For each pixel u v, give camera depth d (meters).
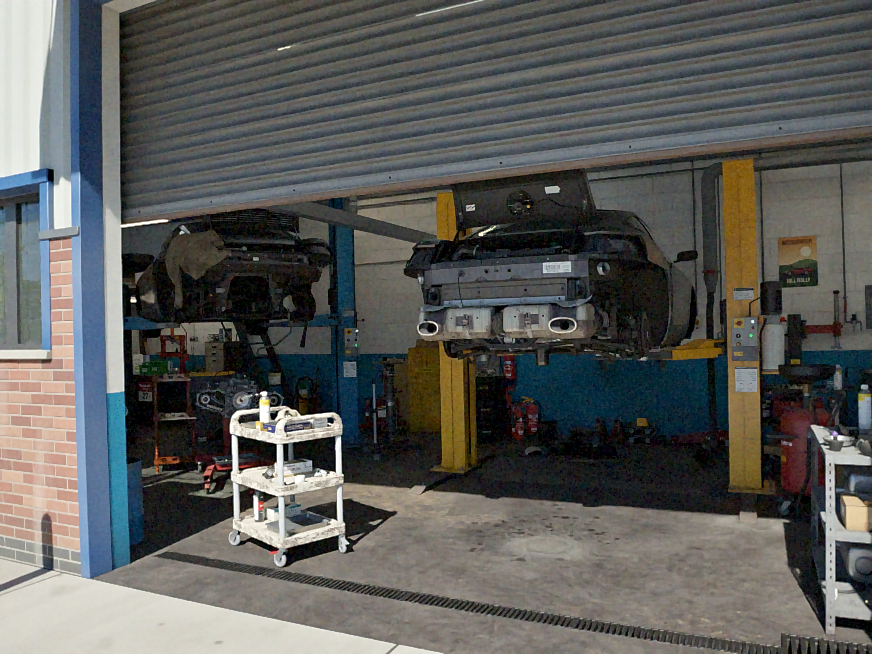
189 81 4.229
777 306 5.707
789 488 5.135
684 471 6.801
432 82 3.521
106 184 4.296
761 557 4.232
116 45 4.372
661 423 8.727
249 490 6.429
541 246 4.754
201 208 4.152
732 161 5.752
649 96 3.059
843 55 2.709
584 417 9.151
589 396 9.121
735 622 3.318
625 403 8.922
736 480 5.763
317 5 3.823
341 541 4.526
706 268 8.024
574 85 3.205
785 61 2.804
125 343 9.285
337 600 3.743
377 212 10.481
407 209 10.260
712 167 7.974
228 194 4.079
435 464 7.496
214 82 4.149
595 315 4.331
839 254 7.848
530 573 4.092
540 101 3.254
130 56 4.465
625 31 3.096
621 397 8.940
